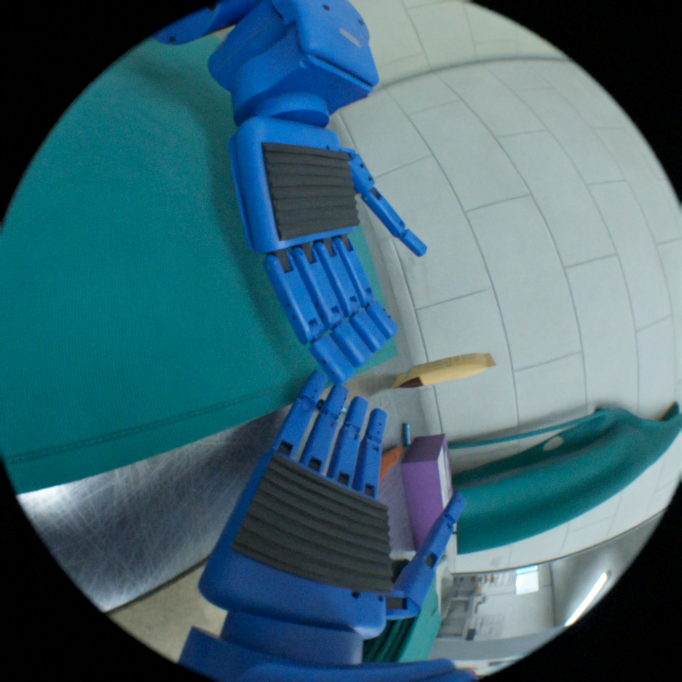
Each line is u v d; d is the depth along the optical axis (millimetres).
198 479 104
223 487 116
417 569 88
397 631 139
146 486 76
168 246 114
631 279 277
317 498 97
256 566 55
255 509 75
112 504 56
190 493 96
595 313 353
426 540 119
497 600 2900
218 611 64
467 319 519
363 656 103
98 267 73
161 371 101
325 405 174
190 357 119
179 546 75
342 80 76
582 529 320
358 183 169
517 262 447
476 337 511
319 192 124
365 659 96
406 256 575
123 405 77
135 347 90
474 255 495
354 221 155
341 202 141
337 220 144
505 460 475
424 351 573
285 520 79
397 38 291
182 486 94
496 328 487
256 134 88
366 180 167
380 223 597
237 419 135
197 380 119
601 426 335
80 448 51
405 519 332
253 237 121
